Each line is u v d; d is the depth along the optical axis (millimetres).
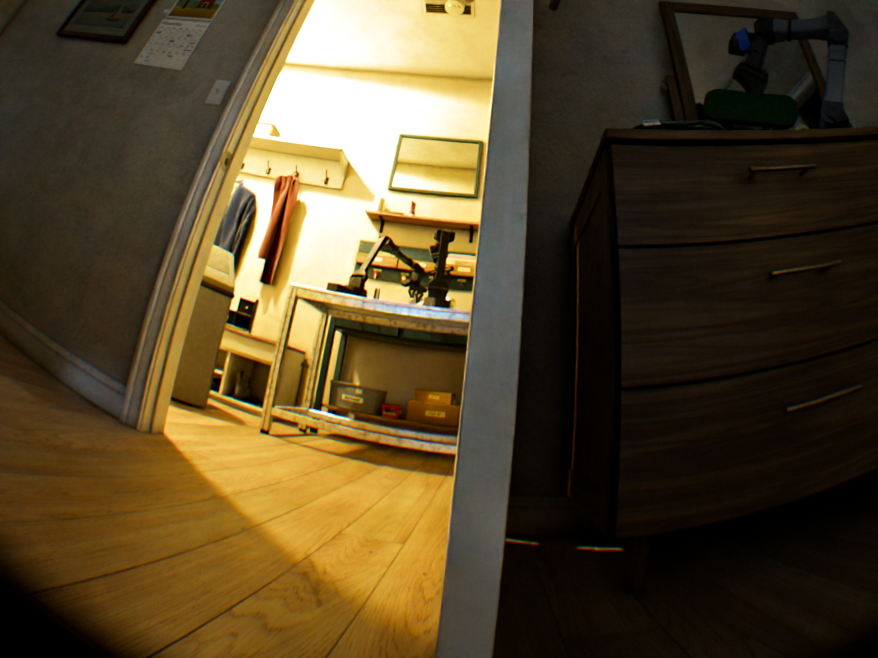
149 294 974
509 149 375
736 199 744
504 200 343
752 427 452
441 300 1833
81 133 1339
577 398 776
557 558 470
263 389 2004
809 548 286
